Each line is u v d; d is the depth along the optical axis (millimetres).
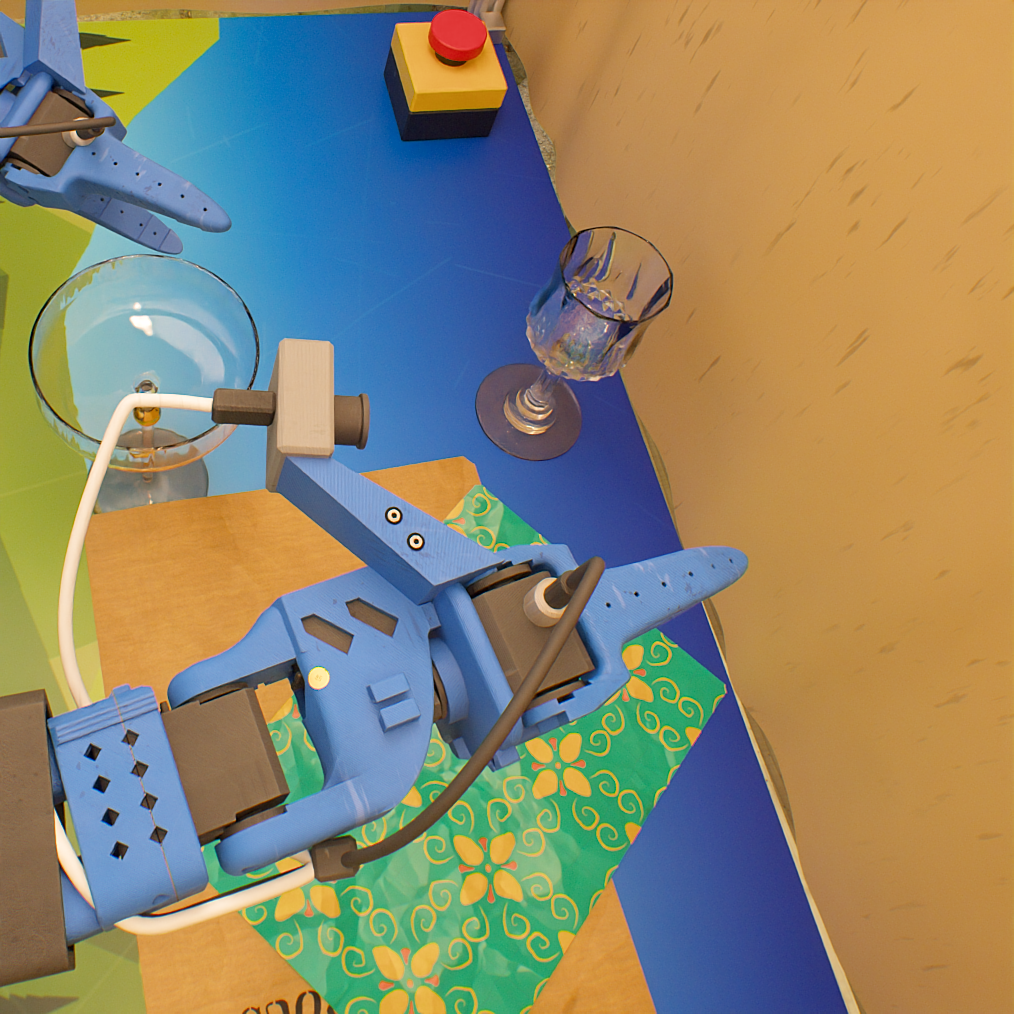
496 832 561
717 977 540
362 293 731
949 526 453
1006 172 413
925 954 489
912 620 478
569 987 529
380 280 739
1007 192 412
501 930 537
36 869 272
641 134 684
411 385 698
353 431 324
